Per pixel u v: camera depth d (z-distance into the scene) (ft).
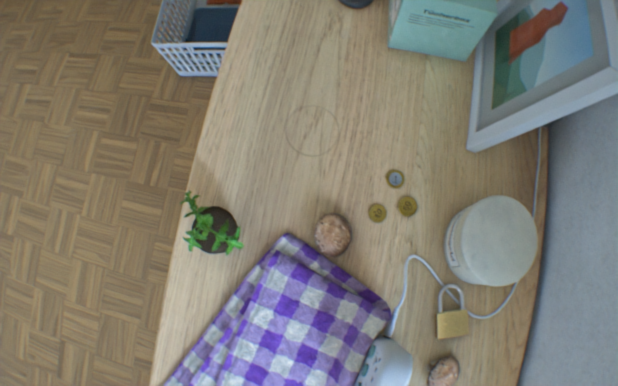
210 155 1.684
